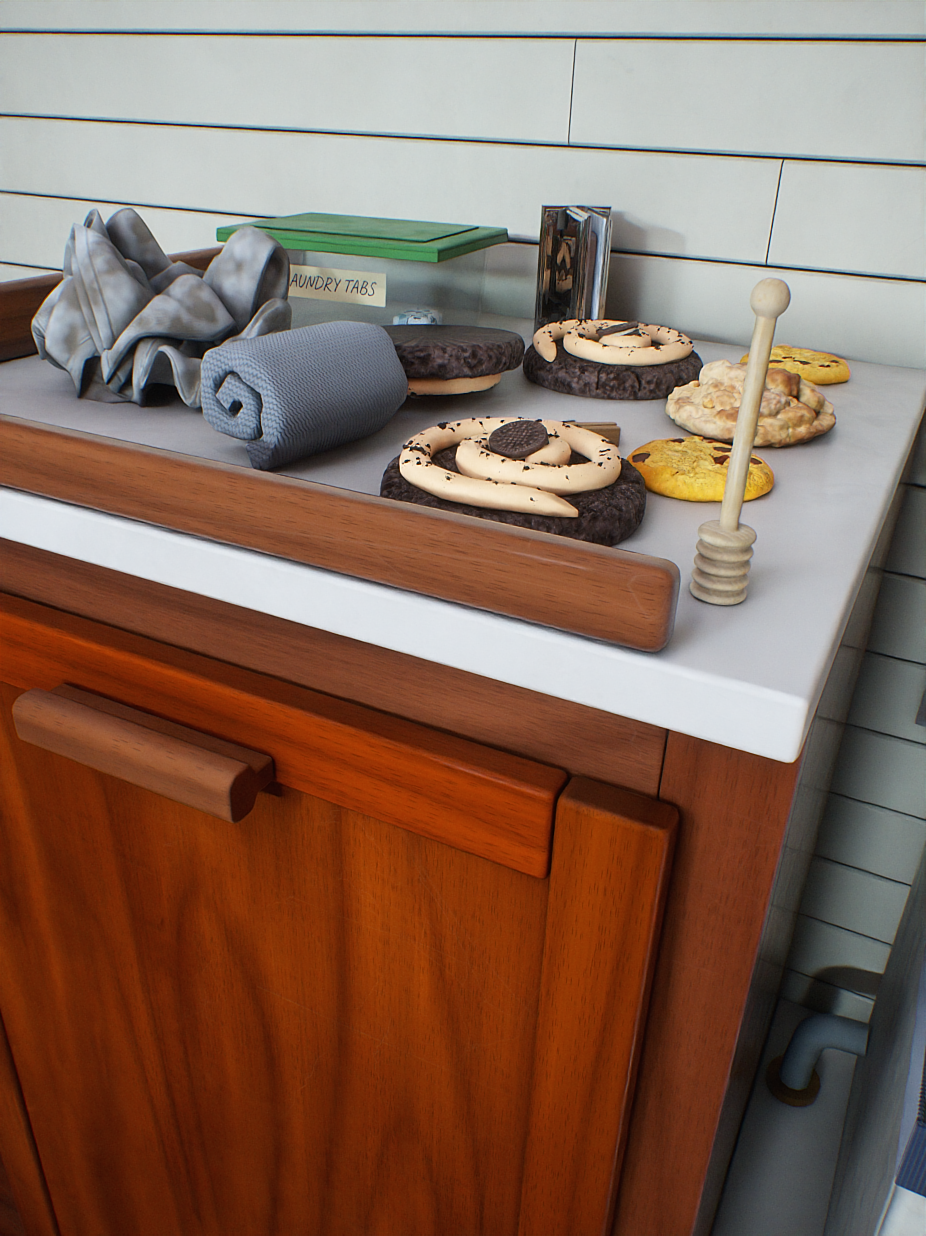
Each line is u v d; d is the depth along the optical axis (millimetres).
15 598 488
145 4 845
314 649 417
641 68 691
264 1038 530
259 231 558
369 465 476
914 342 683
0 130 972
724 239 711
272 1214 607
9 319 619
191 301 541
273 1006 513
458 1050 458
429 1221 529
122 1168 680
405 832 414
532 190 759
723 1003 393
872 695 800
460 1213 512
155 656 443
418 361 529
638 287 753
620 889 366
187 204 908
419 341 545
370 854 430
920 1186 428
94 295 532
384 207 821
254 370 435
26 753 522
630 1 677
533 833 375
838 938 909
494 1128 469
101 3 864
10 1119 722
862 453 514
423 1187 518
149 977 559
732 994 389
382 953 454
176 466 382
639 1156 454
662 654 323
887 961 834
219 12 817
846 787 844
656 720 327
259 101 833
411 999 458
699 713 318
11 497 432
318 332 471
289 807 442
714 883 371
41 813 540
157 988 559
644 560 313
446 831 396
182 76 857
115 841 518
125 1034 599
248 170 865
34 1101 702
